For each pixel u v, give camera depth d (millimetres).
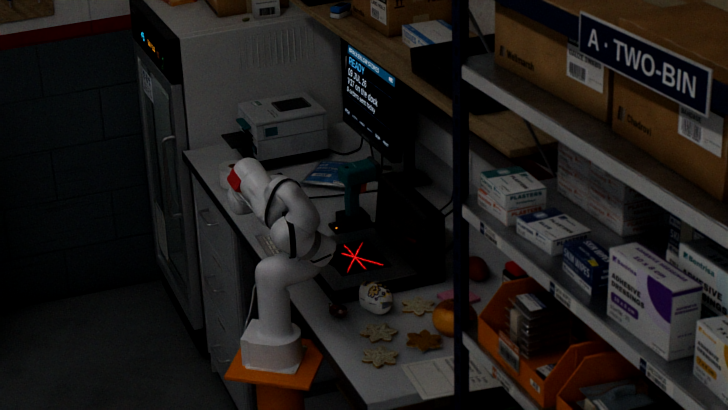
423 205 3194
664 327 1918
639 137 1946
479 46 3154
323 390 4080
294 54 4252
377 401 2761
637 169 1885
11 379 4667
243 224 3652
